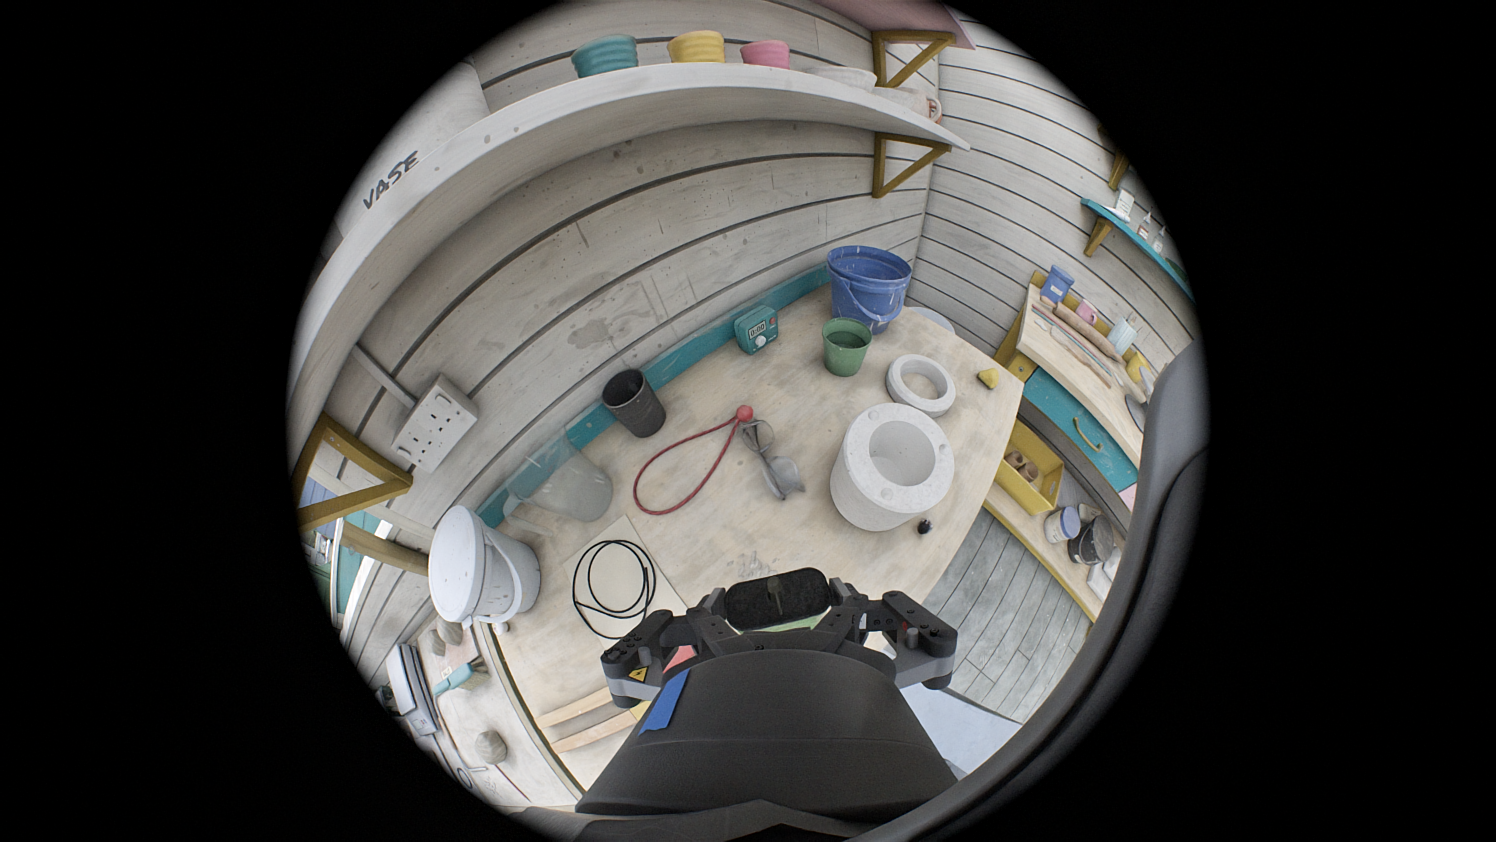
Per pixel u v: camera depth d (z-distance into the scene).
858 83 0.154
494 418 0.316
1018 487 0.762
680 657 0.246
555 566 0.342
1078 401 0.365
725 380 0.509
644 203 0.290
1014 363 0.511
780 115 0.232
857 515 0.298
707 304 0.495
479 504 0.353
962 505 0.316
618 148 0.208
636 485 0.407
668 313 0.450
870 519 0.282
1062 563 0.570
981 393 0.414
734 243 0.437
